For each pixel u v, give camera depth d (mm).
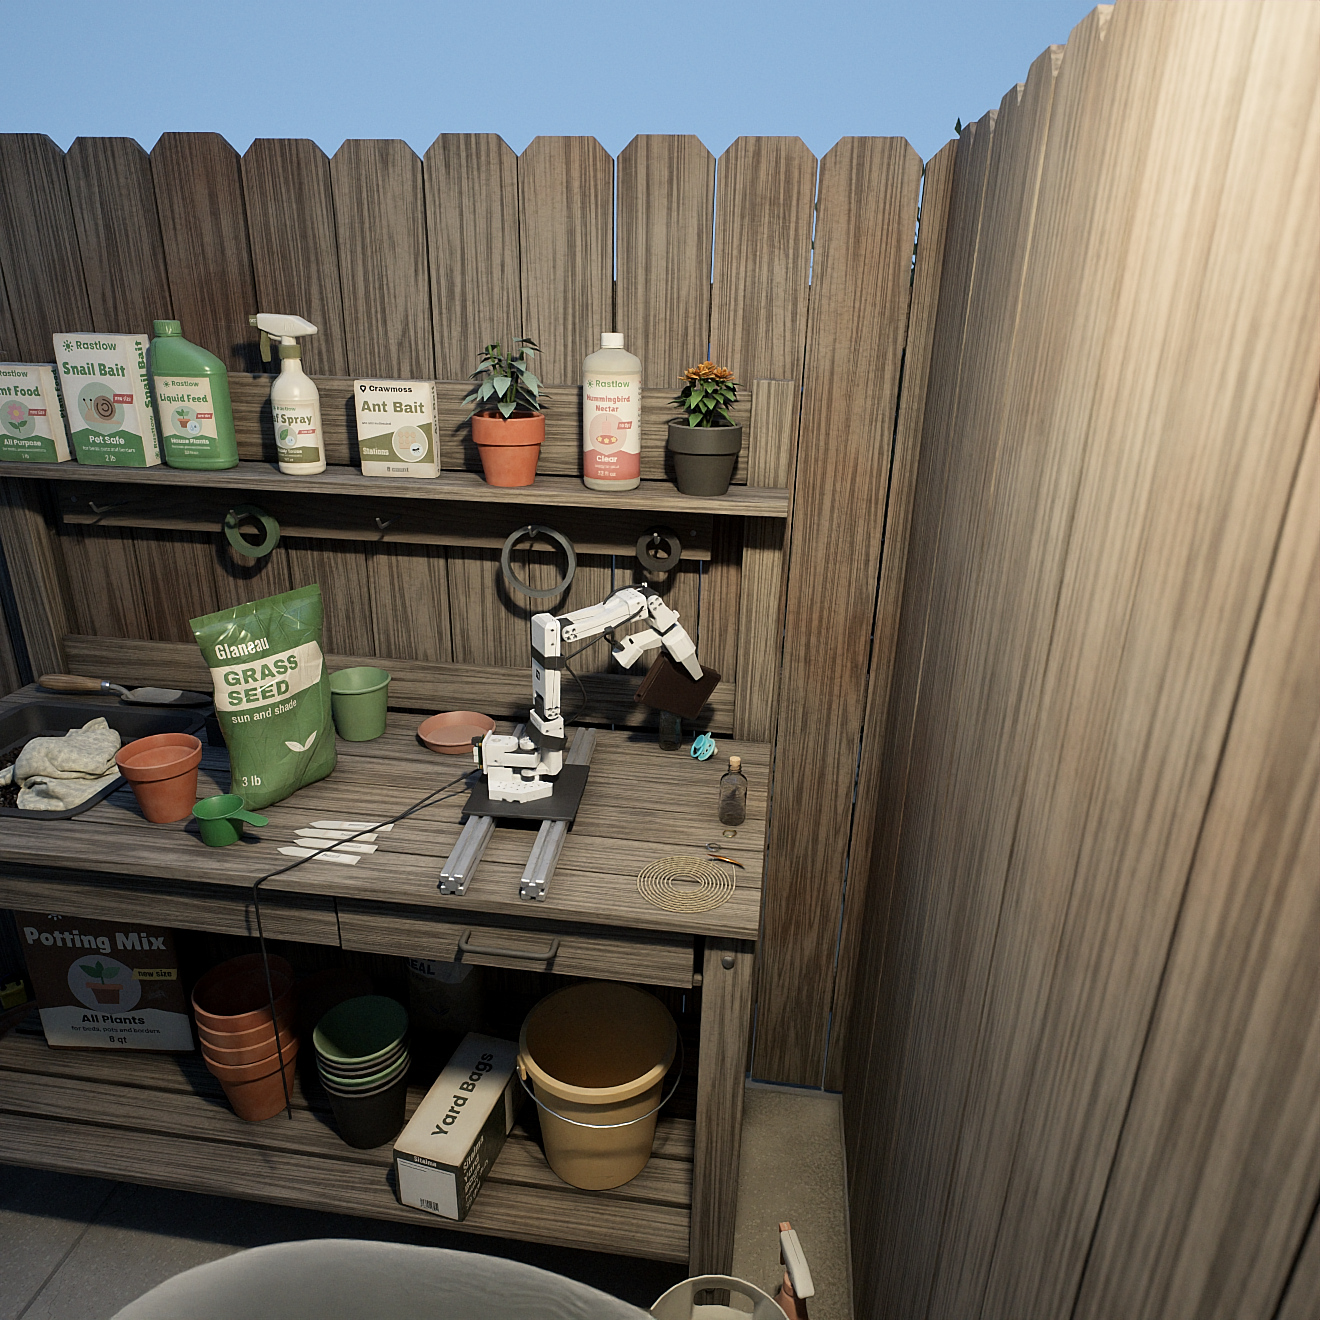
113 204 1551
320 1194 1509
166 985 1712
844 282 1444
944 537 1231
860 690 1677
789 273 1449
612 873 1273
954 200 1337
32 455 1543
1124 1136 512
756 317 1478
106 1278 1619
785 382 1432
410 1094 1697
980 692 954
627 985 1623
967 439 1119
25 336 1654
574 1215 1484
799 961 1902
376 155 1470
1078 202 725
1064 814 658
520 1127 1636
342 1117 1555
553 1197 1513
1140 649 540
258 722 1352
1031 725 751
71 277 1606
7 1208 1736
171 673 1786
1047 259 813
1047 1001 667
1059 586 705
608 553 1586
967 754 995
